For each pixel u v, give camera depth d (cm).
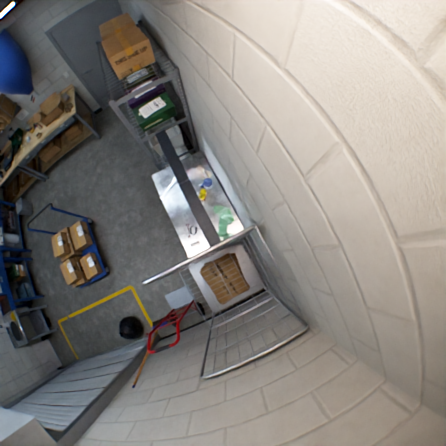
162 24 78.7
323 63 22.8
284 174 59.8
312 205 52.6
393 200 24.7
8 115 138.9
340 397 46.4
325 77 24.5
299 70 28.6
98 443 45.4
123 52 87.6
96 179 282.9
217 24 39.0
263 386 76.6
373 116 20.9
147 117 145.2
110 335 245.2
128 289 257.7
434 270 19.5
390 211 26.3
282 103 40.1
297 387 65.0
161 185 198.3
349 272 47.8
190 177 199.2
